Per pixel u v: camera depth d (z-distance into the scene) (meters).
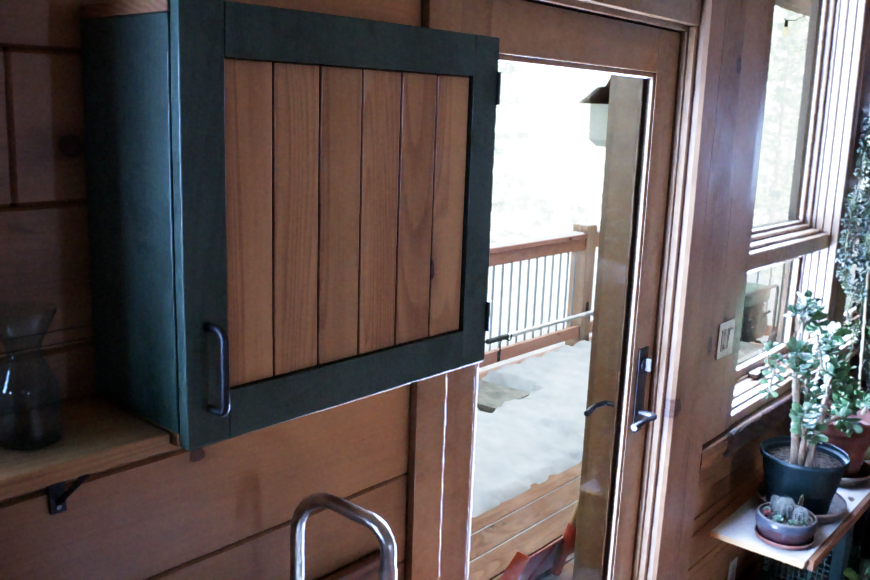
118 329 1.074
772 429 3.278
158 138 0.955
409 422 1.641
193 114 0.935
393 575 1.205
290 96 1.039
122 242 1.038
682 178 2.301
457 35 1.235
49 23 1.015
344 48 1.081
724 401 2.763
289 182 1.060
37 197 1.039
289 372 1.111
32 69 1.009
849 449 3.133
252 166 1.014
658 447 2.465
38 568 1.117
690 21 2.185
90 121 1.053
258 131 1.012
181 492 1.272
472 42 1.263
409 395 1.628
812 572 3.408
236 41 0.961
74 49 1.045
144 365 1.042
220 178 0.975
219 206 0.980
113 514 1.190
